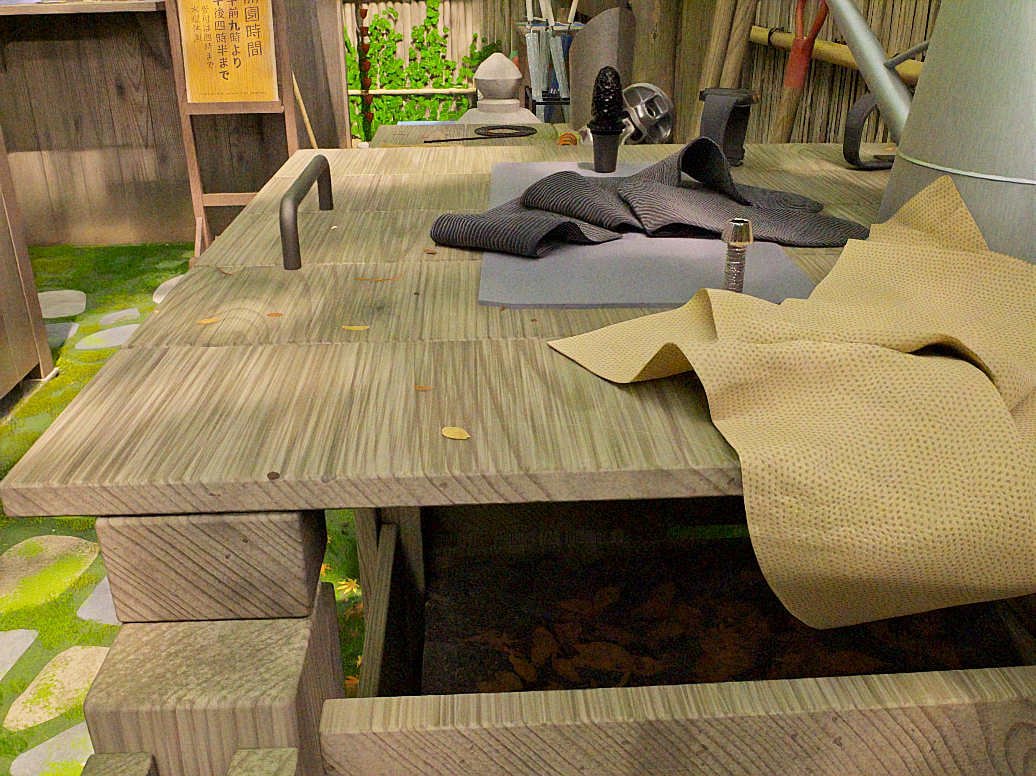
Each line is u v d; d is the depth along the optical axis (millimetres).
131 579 325
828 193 695
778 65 1959
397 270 521
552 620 953
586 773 357
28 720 1339
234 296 482
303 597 332
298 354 410
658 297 470
